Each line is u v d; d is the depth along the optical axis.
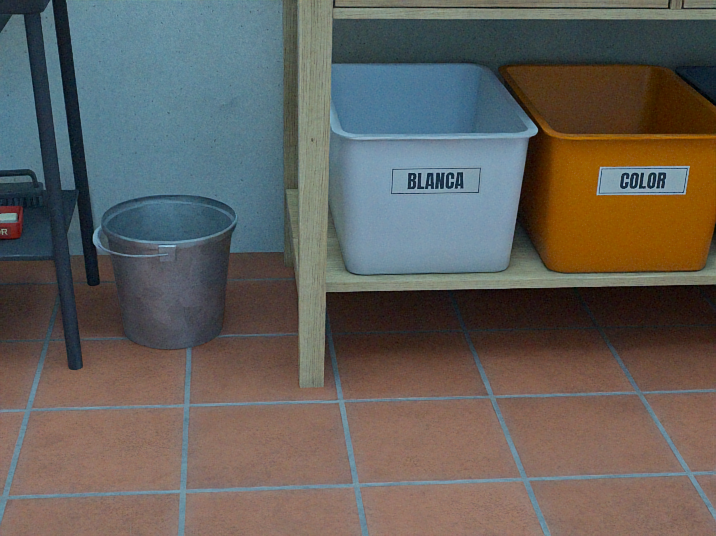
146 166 2.570
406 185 2.075
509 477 1.898
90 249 2.460
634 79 2.483
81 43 2.459
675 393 2.148
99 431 1.990
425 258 2.139
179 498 1.826
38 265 2.576
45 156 2.030
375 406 2.083
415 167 2.062
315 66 1.917
